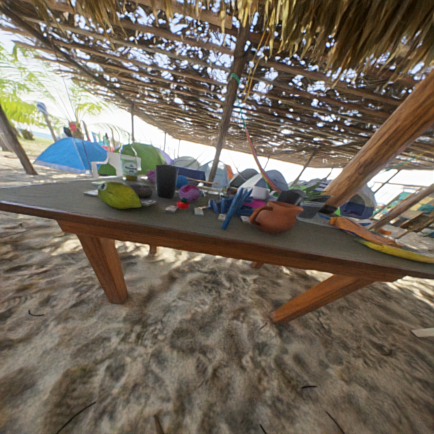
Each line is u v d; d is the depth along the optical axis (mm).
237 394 526
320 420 505
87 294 763
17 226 1174
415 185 9429
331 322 892
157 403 473
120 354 567
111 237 378
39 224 1258
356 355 737
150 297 818
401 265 319
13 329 574
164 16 1550
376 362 724
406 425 537
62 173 3163
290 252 285
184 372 555
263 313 861
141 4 1467
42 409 421
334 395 575
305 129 3745
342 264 302
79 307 698
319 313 944
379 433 503
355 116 2715
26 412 412
